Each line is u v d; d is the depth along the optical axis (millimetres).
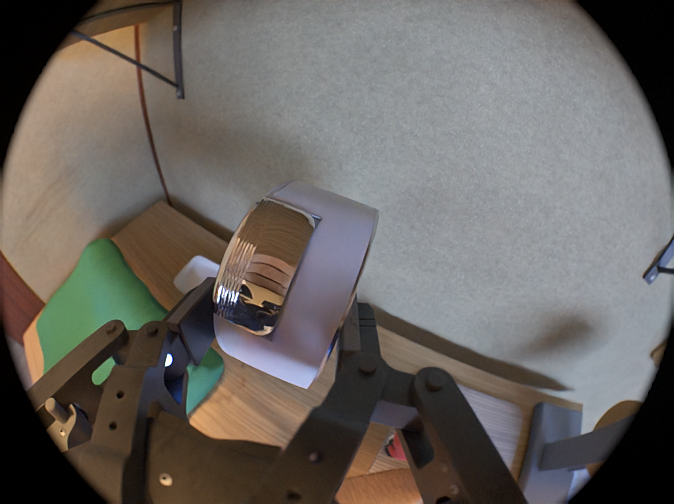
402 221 211
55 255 212
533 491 92
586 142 85
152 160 371
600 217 102
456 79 116
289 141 214
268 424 184
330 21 122
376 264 262
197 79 209
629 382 121
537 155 115
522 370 245
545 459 116
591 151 86
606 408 173
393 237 227
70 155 192
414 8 93
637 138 50
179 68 202
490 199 156
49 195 174
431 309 263
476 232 178
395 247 234
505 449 155
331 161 207
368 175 199
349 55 137
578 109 77
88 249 245
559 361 198
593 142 81
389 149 175
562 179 112
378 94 149
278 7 123
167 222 362
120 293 195
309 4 115
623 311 112
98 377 143
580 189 105
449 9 84
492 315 220
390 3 97
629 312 106
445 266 216
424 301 260
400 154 173
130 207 363
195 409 177
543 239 145
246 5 127
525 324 201
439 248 208
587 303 142
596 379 168
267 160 243
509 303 199
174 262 305
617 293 112
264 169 254
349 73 147
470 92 117
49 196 175
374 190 205
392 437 173
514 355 237
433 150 157
